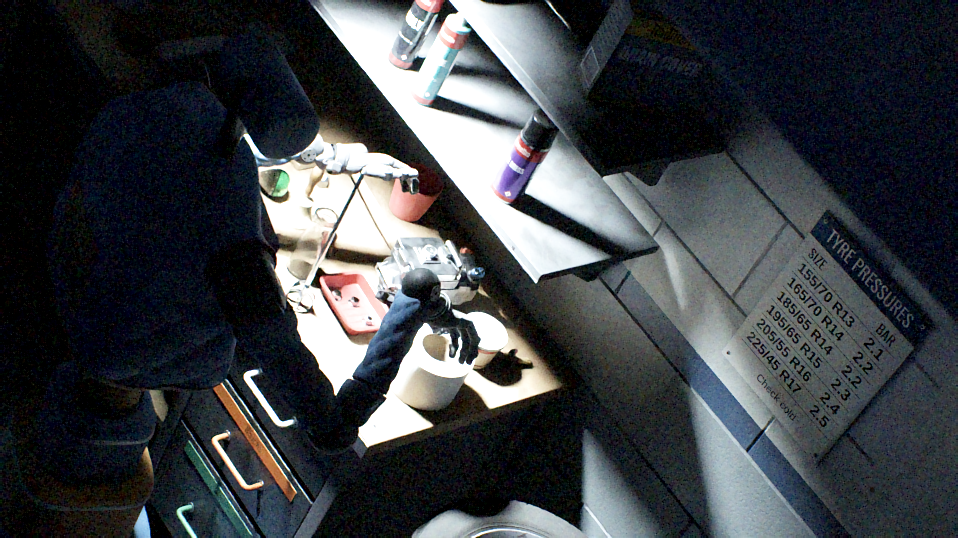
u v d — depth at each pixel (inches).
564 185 147.51
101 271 122.27
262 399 149.29
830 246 135.20
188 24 168.86
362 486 150.37
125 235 119.97
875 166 16.07
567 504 161.10
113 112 124.18
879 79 16.38
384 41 151.13
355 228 158.56
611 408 155.03
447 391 145.50
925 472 133.03
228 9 173.01
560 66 138.21
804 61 16.59
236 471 154.12
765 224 139.55
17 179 178.24
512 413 157.41
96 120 125.41
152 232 118.66
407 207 160.53
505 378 153.12
